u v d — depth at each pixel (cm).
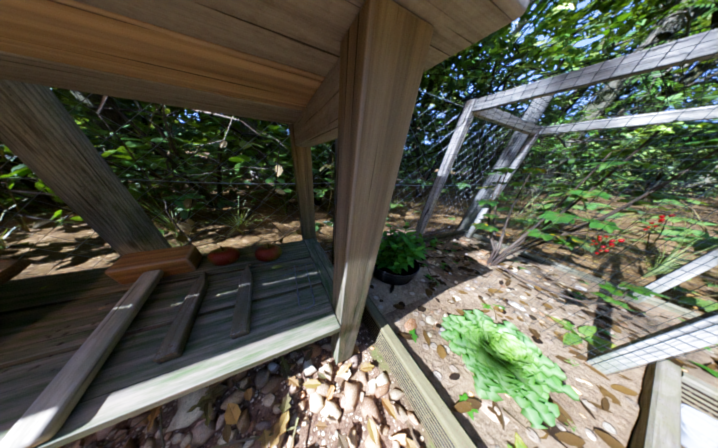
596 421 28.6
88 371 17.8
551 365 31.3
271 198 171.8
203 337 23.3
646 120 50.3
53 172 31.0
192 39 11.9
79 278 32.4
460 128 52.2
